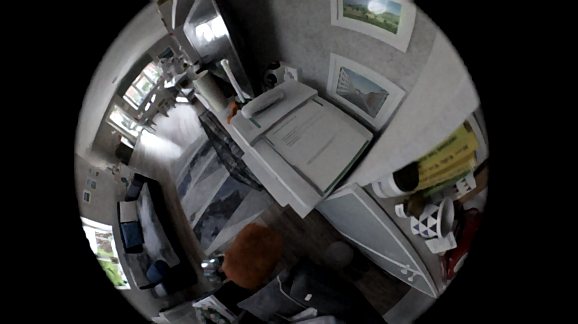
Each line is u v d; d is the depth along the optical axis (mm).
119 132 1844
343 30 178
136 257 488
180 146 1838
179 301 596
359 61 230
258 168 467
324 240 1021
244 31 414
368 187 205
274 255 749
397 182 129
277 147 342
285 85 423
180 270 792
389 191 152
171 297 547
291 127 358
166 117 2518
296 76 458
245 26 372
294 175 315
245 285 654
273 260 753
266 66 596
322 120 352
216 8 133
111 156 1684
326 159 307
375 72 207
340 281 686
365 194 197
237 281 641
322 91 460
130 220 814
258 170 464
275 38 365
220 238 1156
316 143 327
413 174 120
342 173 287
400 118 158
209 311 406
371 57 193
